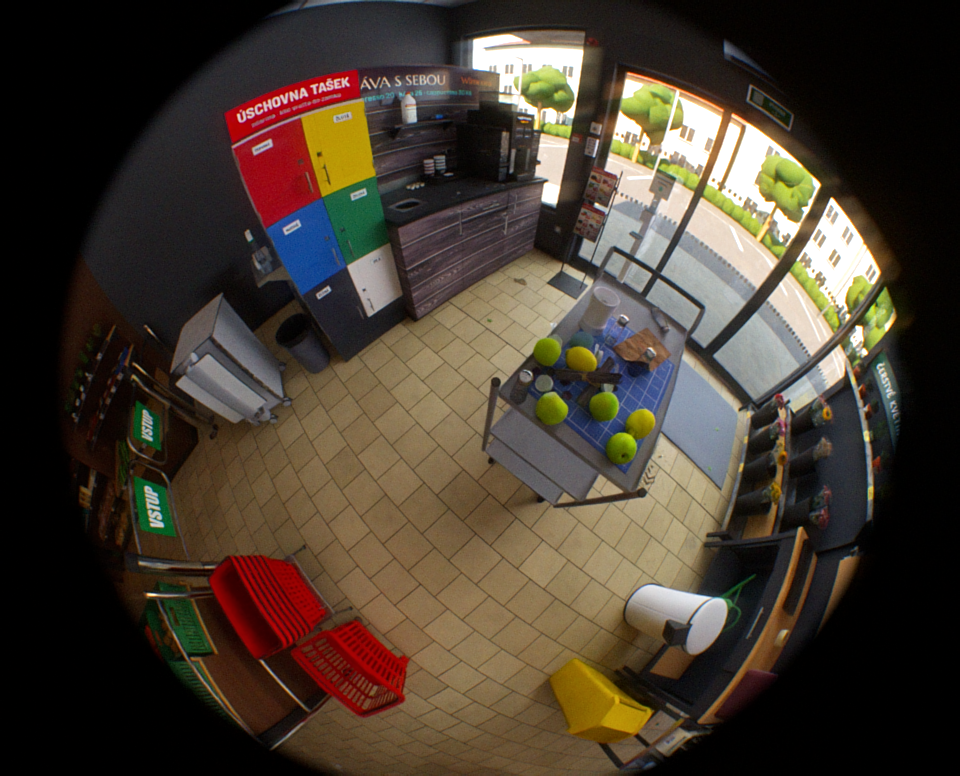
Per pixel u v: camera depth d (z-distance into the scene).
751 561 0.725
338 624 0.844
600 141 1.232
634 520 1.210
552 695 0.615
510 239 1.990
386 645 0.815
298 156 0.575
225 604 0.390
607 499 0.629
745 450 1.204
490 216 1.609
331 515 1.199
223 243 1.146
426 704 0.578
